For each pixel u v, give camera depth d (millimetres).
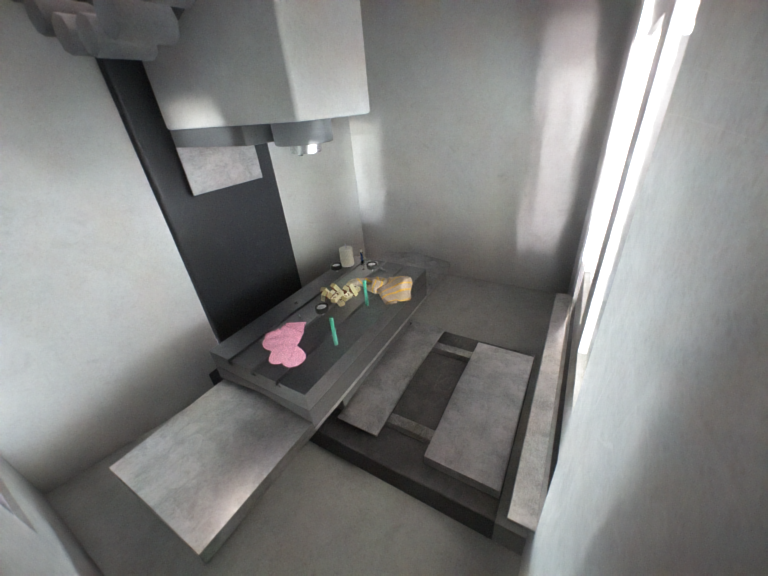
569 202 1736
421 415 1293
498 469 1039
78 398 1159
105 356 1207
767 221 104
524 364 1431
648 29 890
